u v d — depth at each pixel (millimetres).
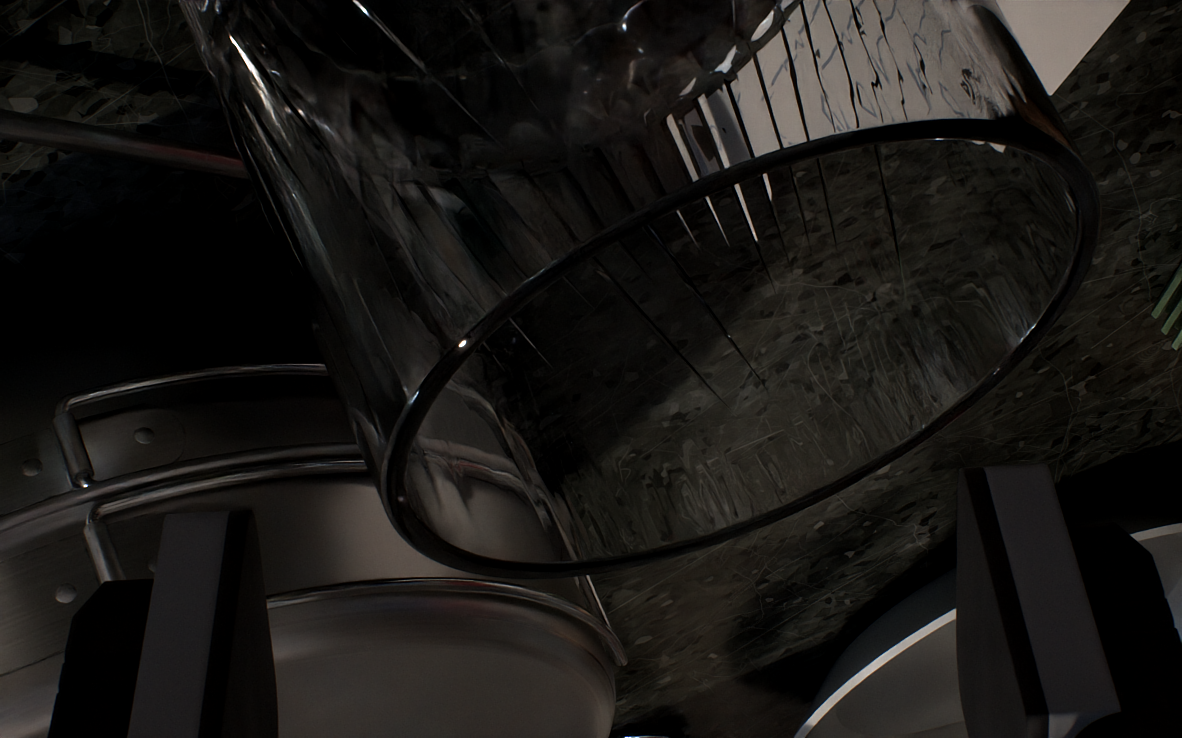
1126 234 569
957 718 742
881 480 620
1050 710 214
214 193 443
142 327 439
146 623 230
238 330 445
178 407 426
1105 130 532
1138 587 235
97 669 232
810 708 680
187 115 424
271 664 252
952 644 697
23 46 397
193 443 423
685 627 645
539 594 434
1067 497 667
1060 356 604
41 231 434
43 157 419
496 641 431
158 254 451
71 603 401
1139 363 622
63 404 418
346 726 434
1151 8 502
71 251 441
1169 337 617
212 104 424
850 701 703
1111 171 546
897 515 638
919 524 647
